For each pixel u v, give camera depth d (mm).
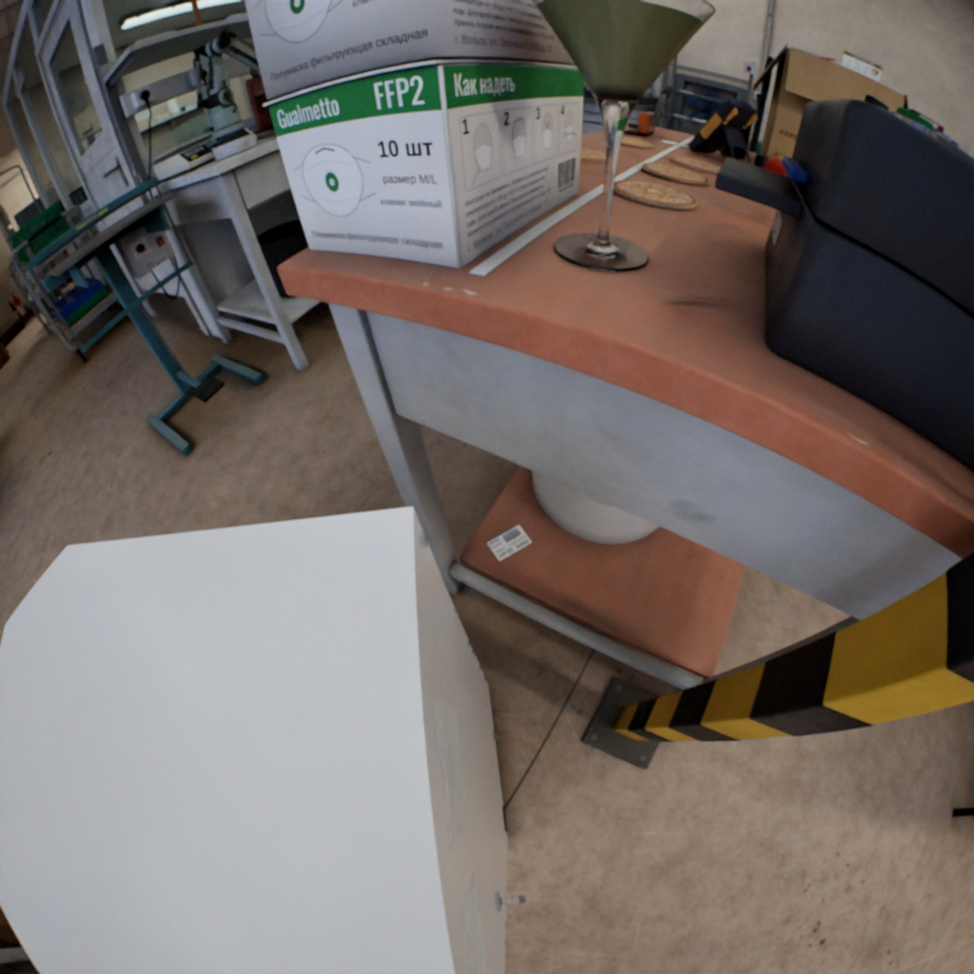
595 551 825
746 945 402
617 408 276
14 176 1965
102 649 149
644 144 577
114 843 92
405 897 99
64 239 642
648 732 572
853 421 168
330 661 152
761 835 566
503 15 138
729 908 476
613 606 757
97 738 122
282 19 123
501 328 238
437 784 138
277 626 160
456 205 218
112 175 993
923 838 403
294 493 1140
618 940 477
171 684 143
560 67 225
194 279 1338
